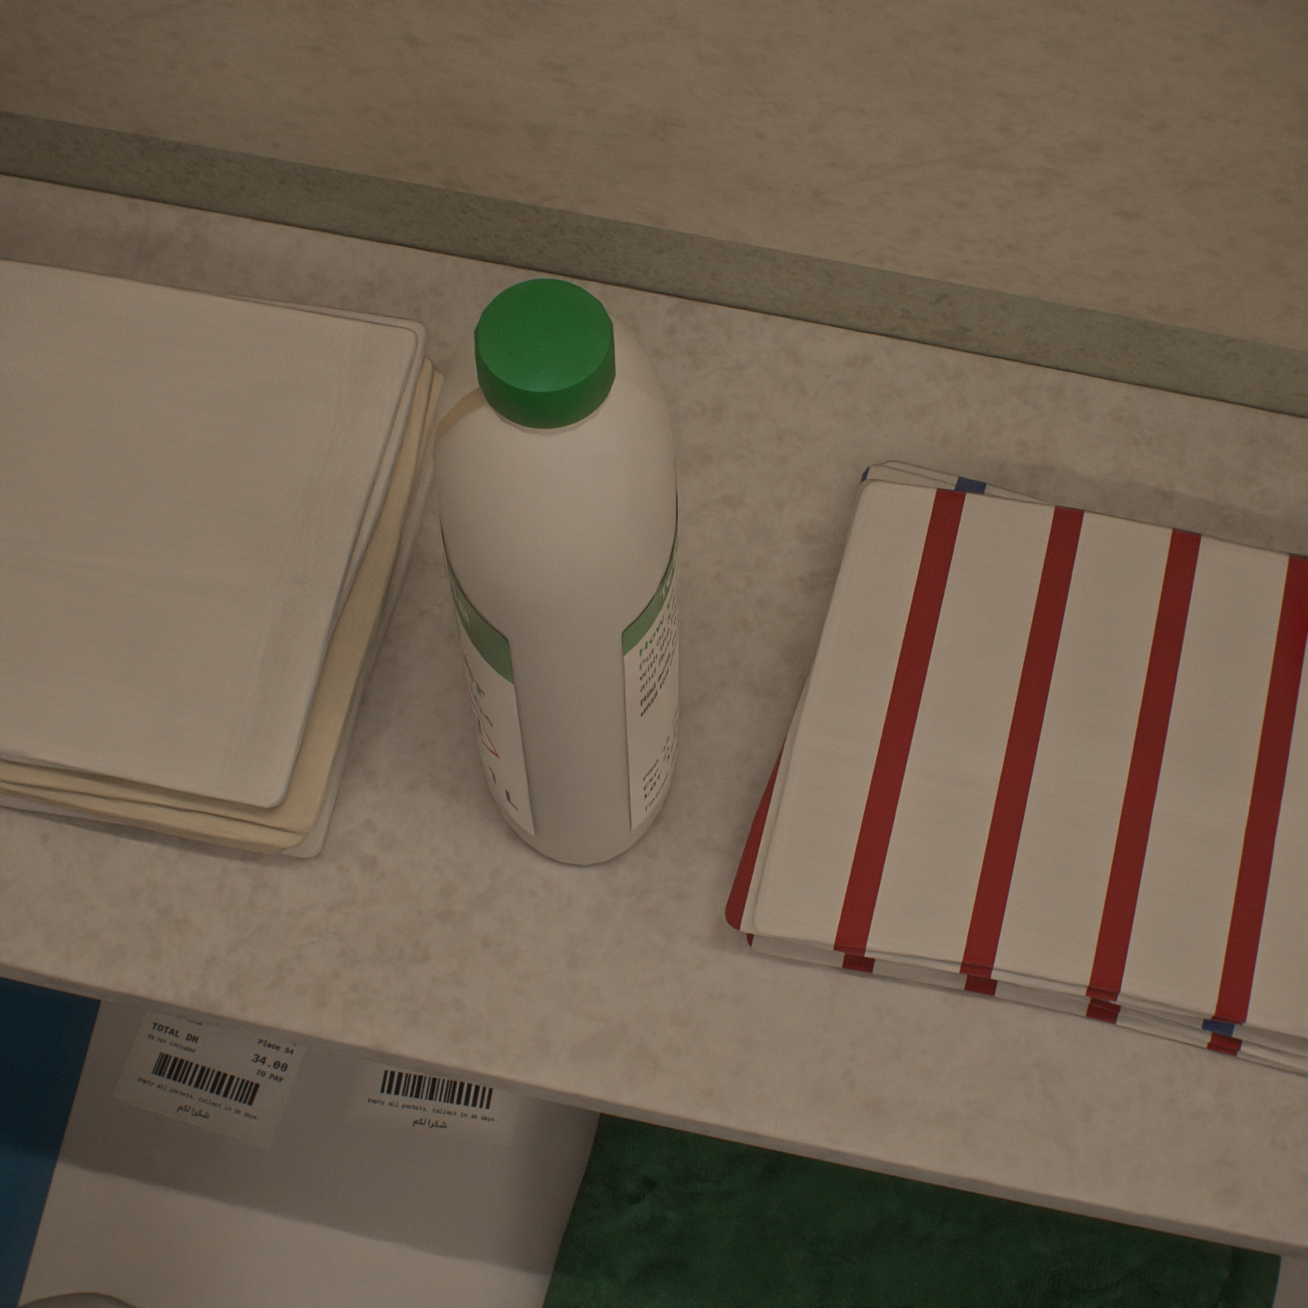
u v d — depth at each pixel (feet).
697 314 3.268
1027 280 3.091
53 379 3.047
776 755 3.023
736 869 2.967
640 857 2.974
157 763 2.846
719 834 2.984
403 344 3.062
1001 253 3.055
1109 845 2.843
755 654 3.076
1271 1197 2.806
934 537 2.999
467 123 3.060
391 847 2.981
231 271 3.300
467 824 2.991
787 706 3.049
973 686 2.923
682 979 2.914
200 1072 4.257
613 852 2.935
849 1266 4.033
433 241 3.300
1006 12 2.679
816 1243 4.044
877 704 2.915
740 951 2.927
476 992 2.909
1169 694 2.918
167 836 2.988
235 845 2.924
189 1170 4.192
